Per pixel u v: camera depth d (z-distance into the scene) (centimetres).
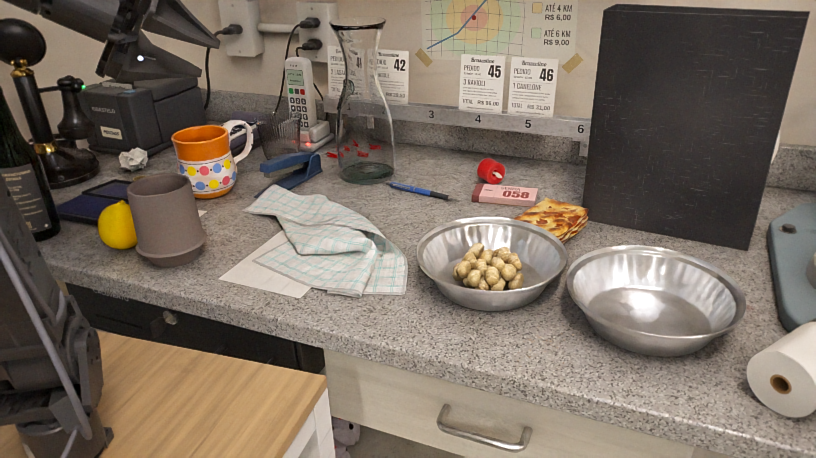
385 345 68.7
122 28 62.2
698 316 71.6
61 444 54.2
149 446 59.1
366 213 98.1
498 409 70.1
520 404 68.5
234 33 133.8
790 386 56.1
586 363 64.9
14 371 52.4
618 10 85.0
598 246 86.6
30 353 51.2
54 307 51.4
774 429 56.4
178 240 82.6
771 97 75.3
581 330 69.9
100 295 91.8
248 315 75.5
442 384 71.8
